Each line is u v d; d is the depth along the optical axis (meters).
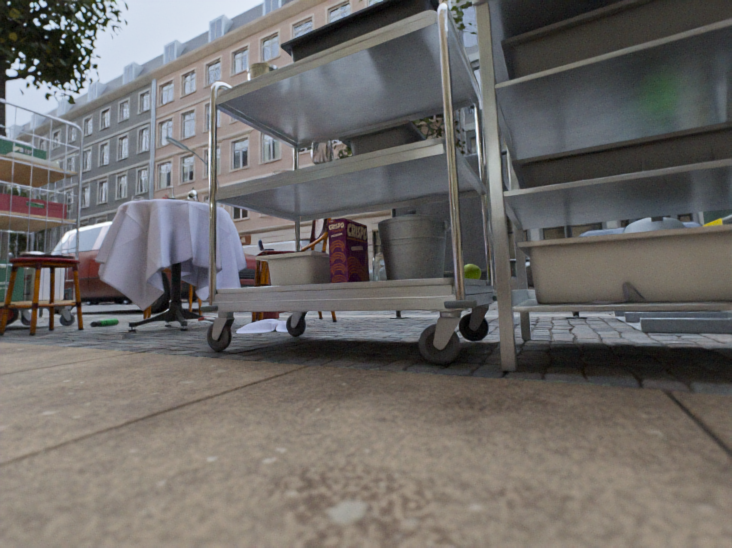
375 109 1.427
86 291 5.546
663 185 0.778
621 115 1.013
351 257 1.136
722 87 0.888
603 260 0.813
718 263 0.727
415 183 1.234
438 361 0.888
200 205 2.142
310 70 1.160
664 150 0.795
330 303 1.022
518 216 1.067
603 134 1.137
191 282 2.635
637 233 0.770
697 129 0.755
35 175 2.958
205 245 2.165
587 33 0.858
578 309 0.749
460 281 0.860
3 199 2.646
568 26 0.869
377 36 1.016
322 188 1.255
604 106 0.958
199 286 2.521
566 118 1.020
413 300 0.912
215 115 1.305
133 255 2.006
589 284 0.826
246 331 1.872
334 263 1.128
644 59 0.763
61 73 5.196
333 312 2.354
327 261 1.278
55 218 2.811
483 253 2.255
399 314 2.504
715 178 0.740
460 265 0.864
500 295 0.816
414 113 1.469
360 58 1.109
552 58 0.892
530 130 1.091
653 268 0.773
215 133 1.299
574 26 0.870
